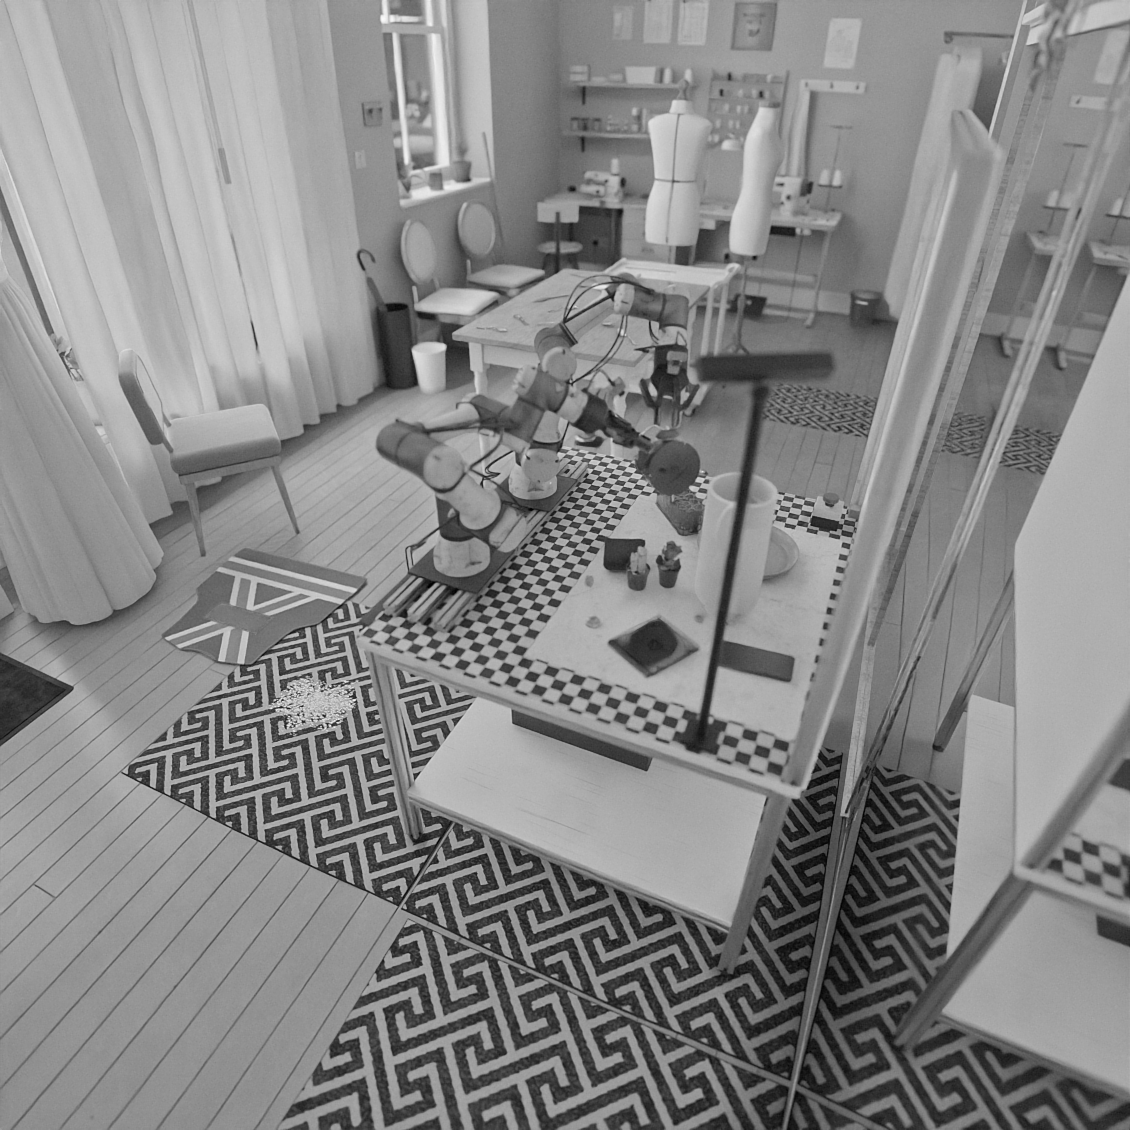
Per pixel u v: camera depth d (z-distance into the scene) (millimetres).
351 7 3478
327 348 3947
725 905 1525
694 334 5300
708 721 1235
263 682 2368
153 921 1707
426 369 4257
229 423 2944
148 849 1865
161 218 2764
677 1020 1538
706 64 5216
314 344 3797
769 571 1657
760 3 4863
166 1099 1400
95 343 2659
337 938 1689
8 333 2118
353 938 1686
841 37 4802
